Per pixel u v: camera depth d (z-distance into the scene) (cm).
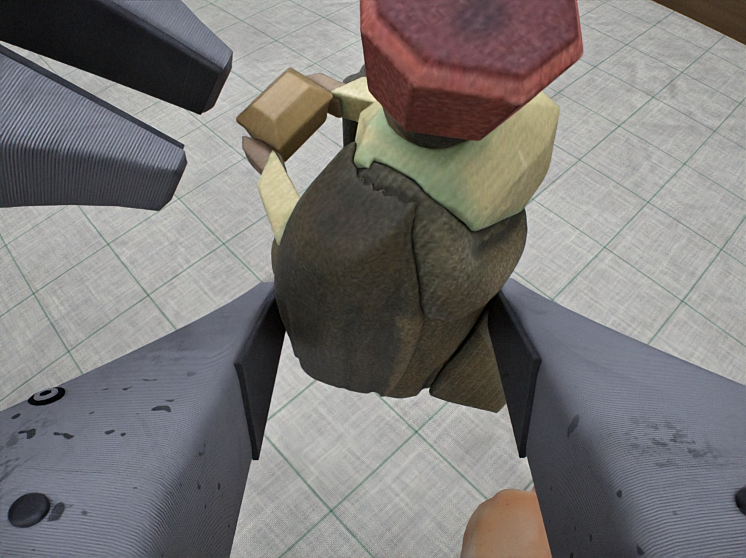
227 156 46.4
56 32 7.5
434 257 6.1
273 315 10.9
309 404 33.3
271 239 40.9
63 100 6.2
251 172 45.2
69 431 6.4
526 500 18.7
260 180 8.2
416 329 7.8
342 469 31.0
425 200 5.7
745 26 65.0
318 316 7.7
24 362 35.5
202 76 7.9
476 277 6.7
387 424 32.4
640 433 6.1
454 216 5.9
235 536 28.9
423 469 30.8
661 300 36.6
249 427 9.0
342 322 7.4
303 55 55.0
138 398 7.2
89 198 7.3
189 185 44.6
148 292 38.5
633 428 6.2
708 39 56.1
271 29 58.4
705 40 55.9
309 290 7.1
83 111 6.3
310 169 45.1
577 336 8.7
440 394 14.7
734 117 48.0
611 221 40.9
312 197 6.3
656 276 37.8
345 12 59.9
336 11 60.1
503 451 31.2
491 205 6.1
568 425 6.9
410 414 32.7
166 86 8.2
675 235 39.9
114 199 7.4
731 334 34.9
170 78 8.0
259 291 11.2
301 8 60.9
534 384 8.5
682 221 40.7
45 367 35.3
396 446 31.6
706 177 43.4
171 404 7.0
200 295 38.2
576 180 43.5
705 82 51.2
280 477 30.8
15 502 5.2
